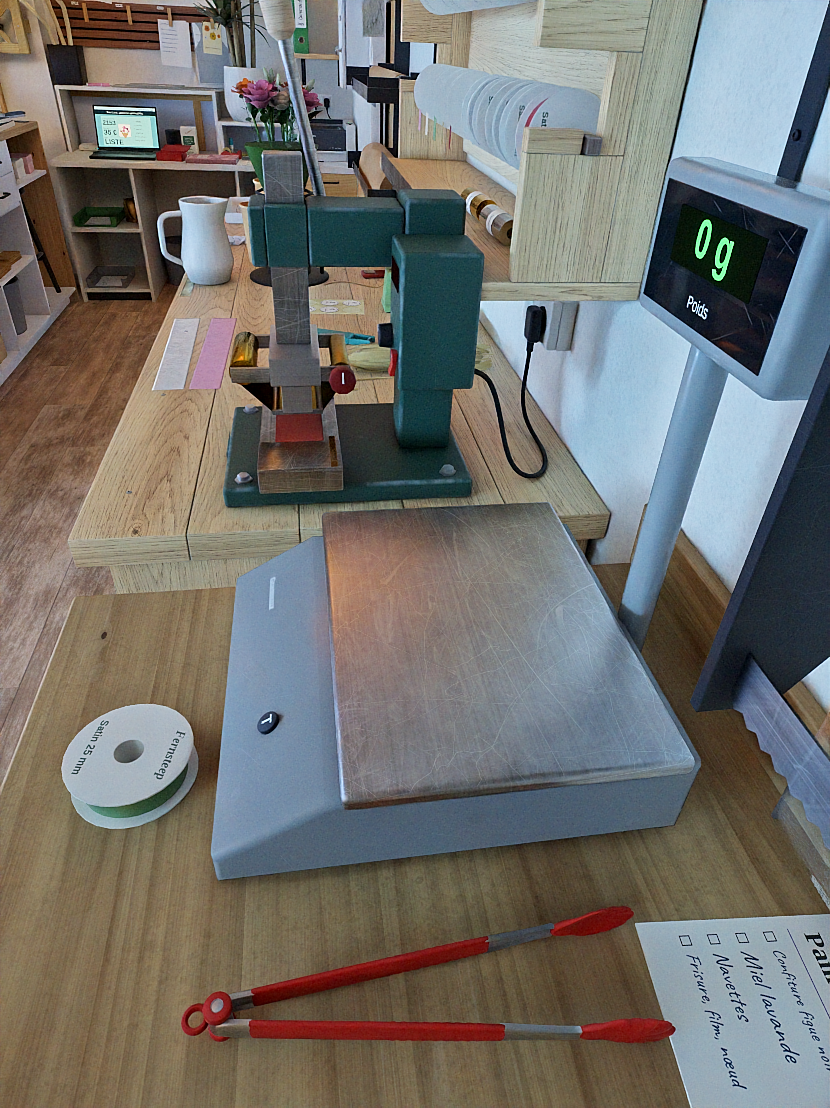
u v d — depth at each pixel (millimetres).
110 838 502
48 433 2892
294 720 503
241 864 457
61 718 587
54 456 2740
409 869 493
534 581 596
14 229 3543
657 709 485
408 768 437
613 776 445
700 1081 397
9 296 3419
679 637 699
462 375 796
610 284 765
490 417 1102
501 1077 396
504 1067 400
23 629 1951
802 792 292
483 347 1240
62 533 2327
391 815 450
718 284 415
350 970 415
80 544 797
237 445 931
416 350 770
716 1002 430
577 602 576
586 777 442
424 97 1290
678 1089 395
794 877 500
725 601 625
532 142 672
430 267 721
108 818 513
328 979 414
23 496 2499
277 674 550
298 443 872
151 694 613
